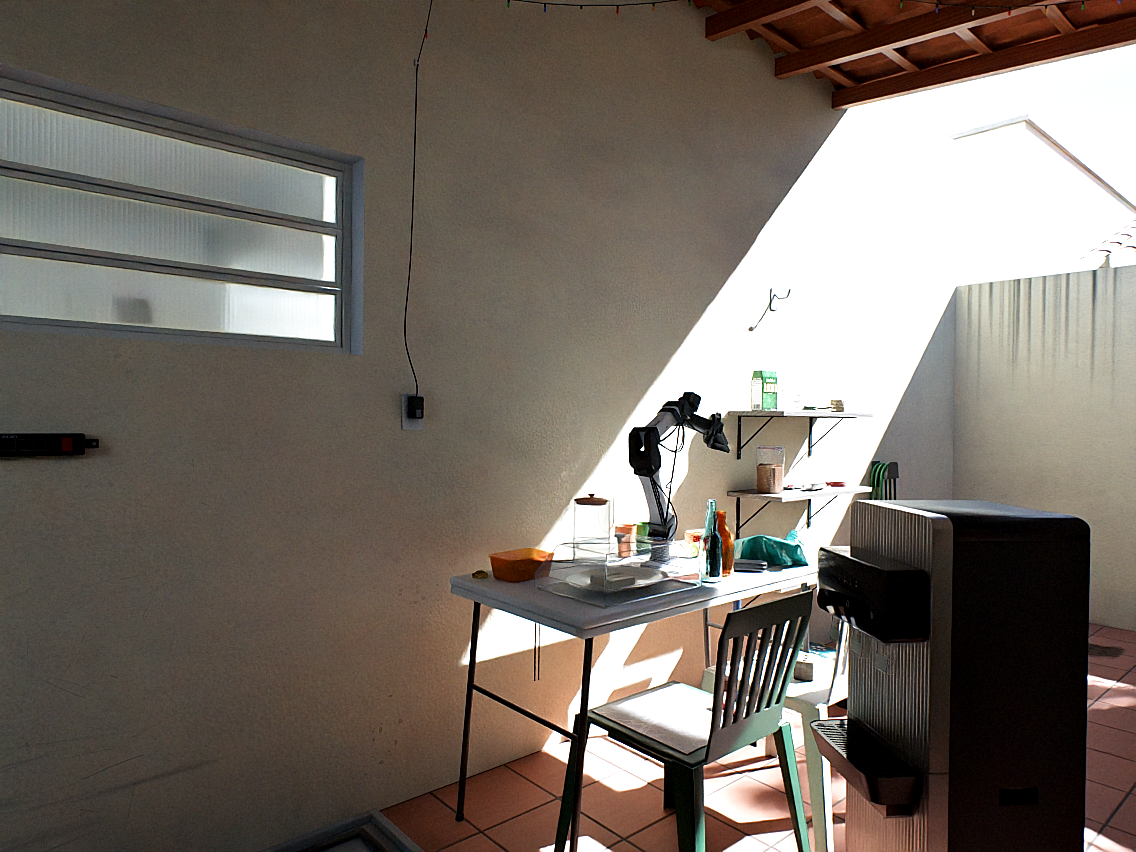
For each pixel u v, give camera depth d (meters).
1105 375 4.484
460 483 2.464
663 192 3.110
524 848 2.095
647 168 3.043
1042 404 4.737
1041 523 1.415
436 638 2.412
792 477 3.803
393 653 2.310
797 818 1.936
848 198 4.136
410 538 2.343
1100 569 4.500
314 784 2.148
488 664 2.551
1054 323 4.688
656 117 3.074
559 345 2.742
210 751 1.958
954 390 5.145
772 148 3.636
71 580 1.747
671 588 2.072
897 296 4.553
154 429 1.858
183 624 1.909
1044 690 1.415
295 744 2.109
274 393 2.054
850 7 3.208
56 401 1.722
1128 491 4.396
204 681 1.945
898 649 1.492
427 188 2.363
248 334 2.092
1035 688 1.413
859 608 1.486
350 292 2.283
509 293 2.585
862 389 4.278
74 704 1.755
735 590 2.205
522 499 2.638
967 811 1.399
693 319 3.255
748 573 2.362
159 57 1.852
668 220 3.134
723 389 3.406
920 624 1.393
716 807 2.329
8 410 1.663
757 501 3.600
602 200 2.876
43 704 1.715
